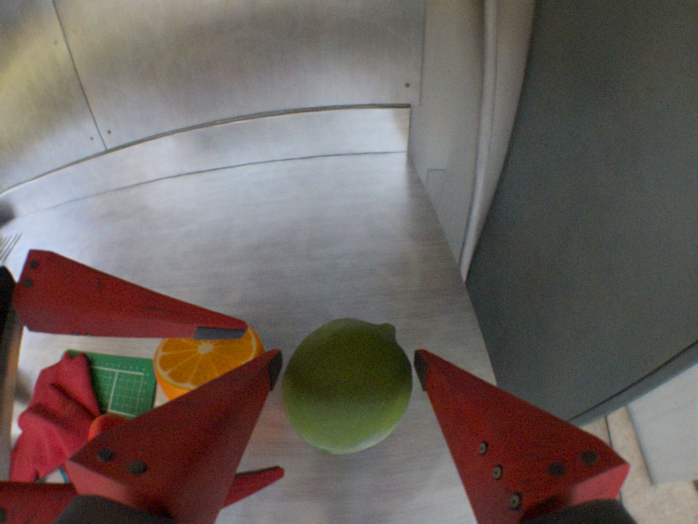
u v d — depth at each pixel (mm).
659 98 176
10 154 414
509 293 605
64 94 368
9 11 216
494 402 78
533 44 369
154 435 57
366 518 189
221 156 527
